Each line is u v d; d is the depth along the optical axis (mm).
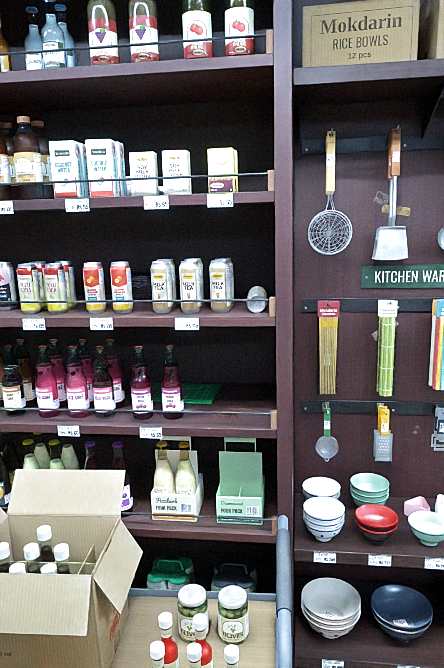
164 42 1222
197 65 1216
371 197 1587
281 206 1262
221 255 1692
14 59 1635
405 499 1777
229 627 1292
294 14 1501
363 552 1513
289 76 1195
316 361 1724
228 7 1526
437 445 1675
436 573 1843
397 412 1722
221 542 1933
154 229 1700
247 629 1318
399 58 1280
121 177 1412
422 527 1580
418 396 1707
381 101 1524
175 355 1790
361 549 1526
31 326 1416
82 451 1920
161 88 1387
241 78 1307
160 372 1811
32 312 1464
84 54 1605
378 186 1577
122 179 1305
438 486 1769
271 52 1192
